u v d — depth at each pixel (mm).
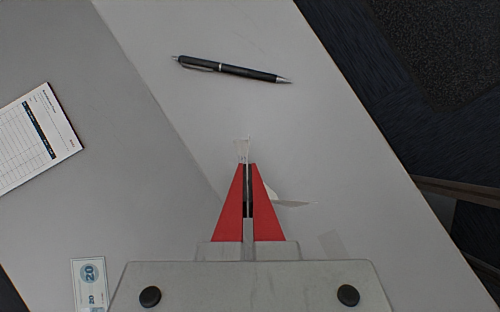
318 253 328
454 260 317
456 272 317
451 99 1306
